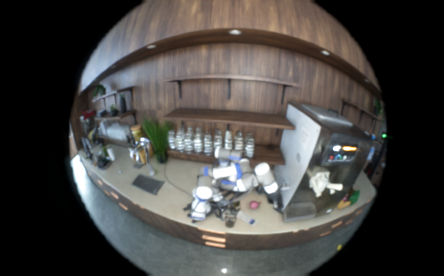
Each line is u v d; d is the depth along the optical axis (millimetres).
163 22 496
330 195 581
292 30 462
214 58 926
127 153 1420
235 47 863
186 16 483
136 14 394
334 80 809
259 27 496
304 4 299
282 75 914
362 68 385
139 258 618
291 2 328
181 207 855
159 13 444
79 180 1143
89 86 888
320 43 450
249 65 921
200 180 585
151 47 655
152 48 708
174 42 704
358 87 726
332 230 822
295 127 827
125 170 1109
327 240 877
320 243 894
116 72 1018
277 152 1087
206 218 792
